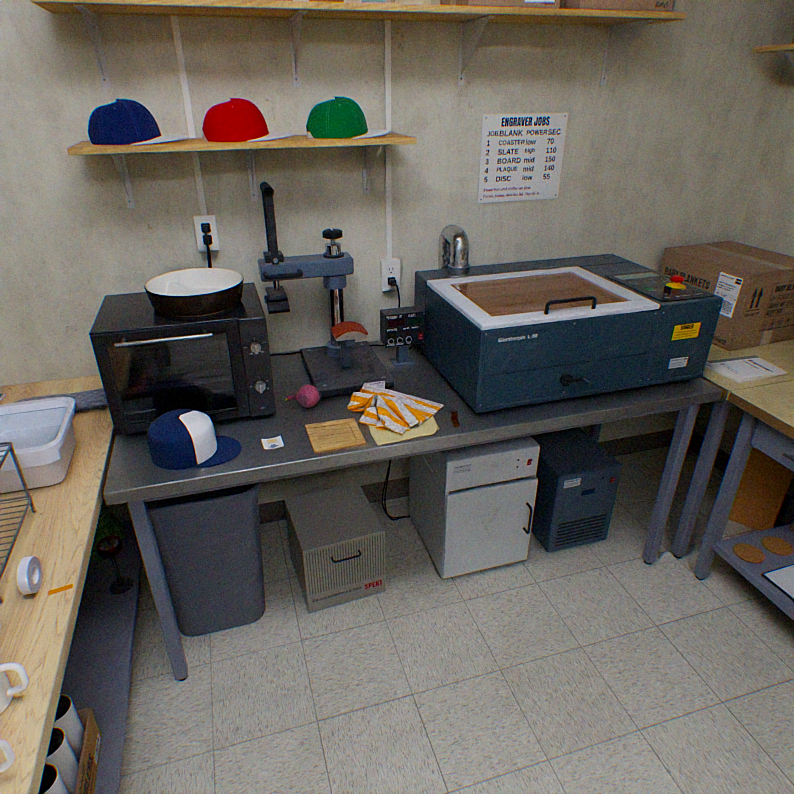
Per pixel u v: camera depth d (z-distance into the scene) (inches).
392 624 82.10
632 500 106.29
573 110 84.43
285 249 81.61
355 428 67.83
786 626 81.39
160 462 61.12
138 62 67.22
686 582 88.70
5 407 62.90
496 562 89.76
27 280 74.10
